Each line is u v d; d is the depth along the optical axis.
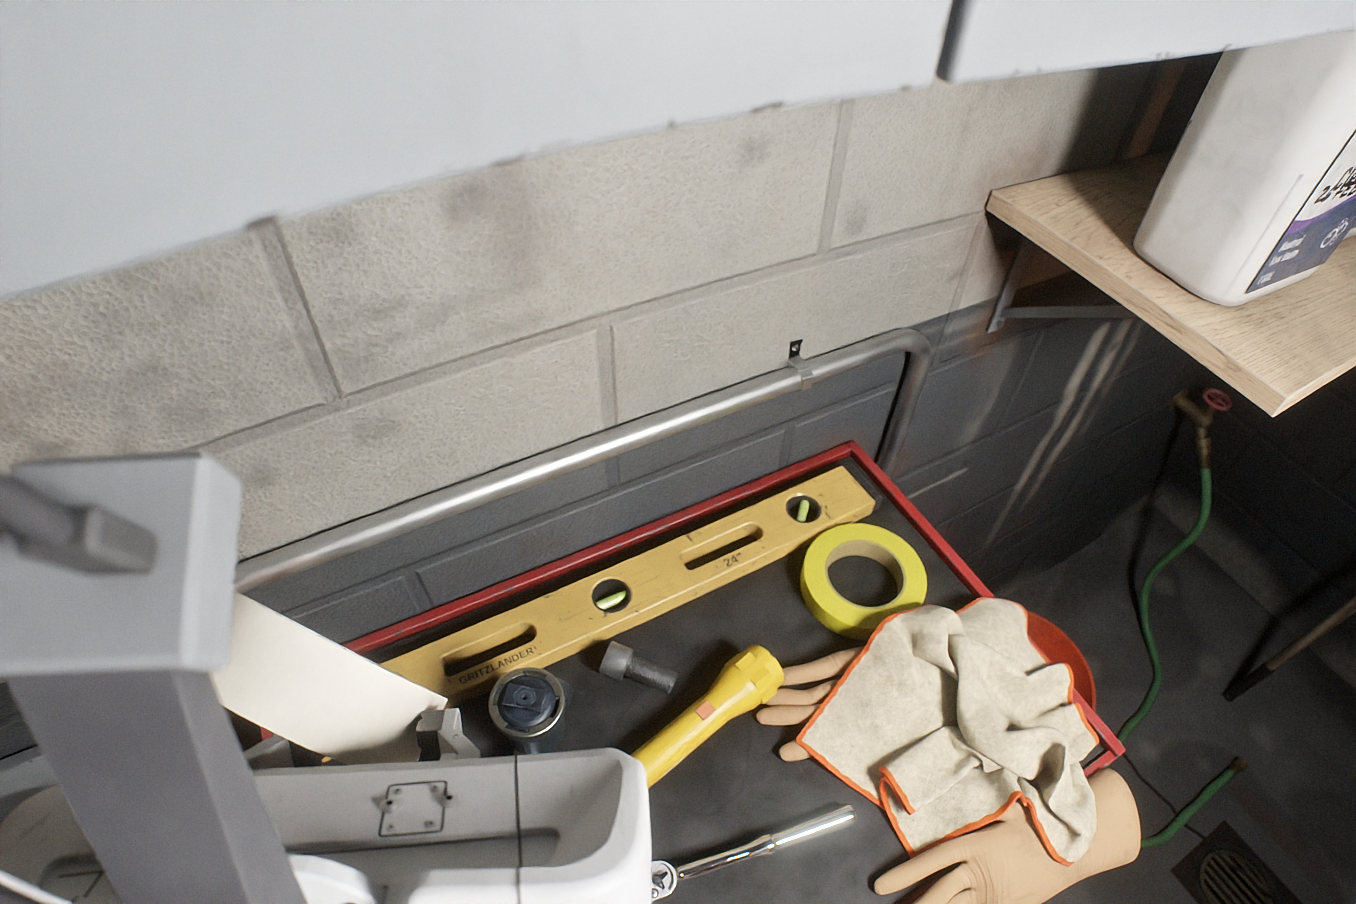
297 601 0.592
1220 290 0.531
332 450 0.507
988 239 0.714
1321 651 1.652
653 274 0.543
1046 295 0.850
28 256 0.088
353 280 0.429
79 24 0.075
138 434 0.420
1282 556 1.679
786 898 0.524
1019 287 0.807
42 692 0.102
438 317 0.478
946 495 1.119
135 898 0.120
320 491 0.527
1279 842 1.369
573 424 0.612
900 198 0.612
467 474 0.591
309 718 0.237
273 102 0.092
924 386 0.852
